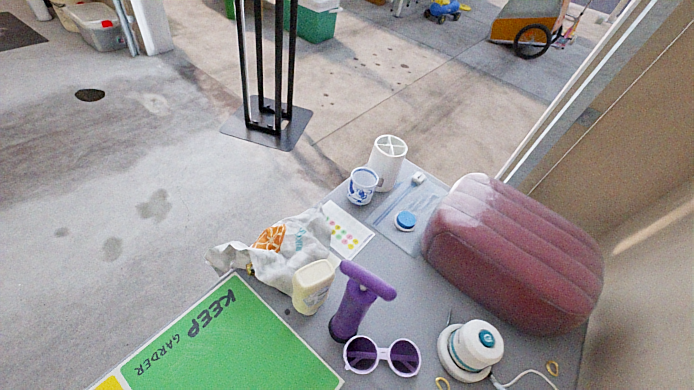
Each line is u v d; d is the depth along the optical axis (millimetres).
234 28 3124
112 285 1281
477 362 516
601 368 622
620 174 862
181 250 1431
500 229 635
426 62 3253
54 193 1533
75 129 1849
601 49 756
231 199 1673
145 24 2377
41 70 2186
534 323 592
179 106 2144
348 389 528
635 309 644
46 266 1293
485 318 652
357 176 805
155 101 2141
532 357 612
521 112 2828
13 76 2096
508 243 614
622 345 612
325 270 517
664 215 765
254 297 606
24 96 1978
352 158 2044
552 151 944
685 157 760
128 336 1166
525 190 1063
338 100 2494
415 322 625
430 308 649
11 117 1837
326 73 2767
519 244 616
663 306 585
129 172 1691
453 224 635
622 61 661
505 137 2500
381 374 551
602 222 956
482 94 2952
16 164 1617
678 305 556
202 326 557
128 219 1497
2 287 1216
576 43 4501
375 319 617
